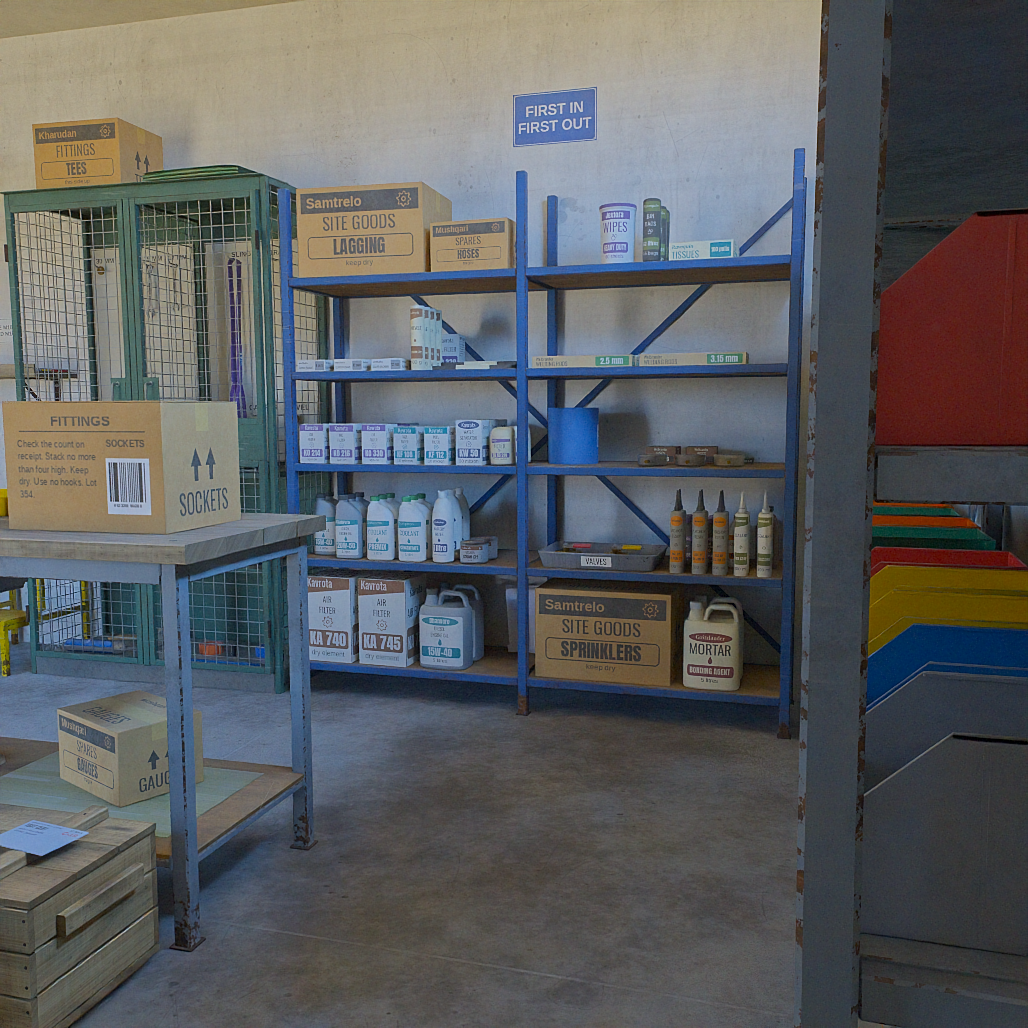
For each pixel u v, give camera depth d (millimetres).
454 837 2656
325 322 4276
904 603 1066
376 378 3746
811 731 567
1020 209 558
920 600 1061
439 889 2370
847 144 530
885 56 522
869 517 548
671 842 2621
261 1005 1918
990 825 595
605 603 3615
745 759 3237
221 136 4349
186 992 1964
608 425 3986
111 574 2075
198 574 2099
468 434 3689
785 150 3691
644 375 3767
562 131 3917
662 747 3353
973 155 1039
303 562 2526
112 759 2355
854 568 551
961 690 731
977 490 536
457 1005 1913
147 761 2394
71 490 2203
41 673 4336
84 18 4377
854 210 533
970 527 1628
